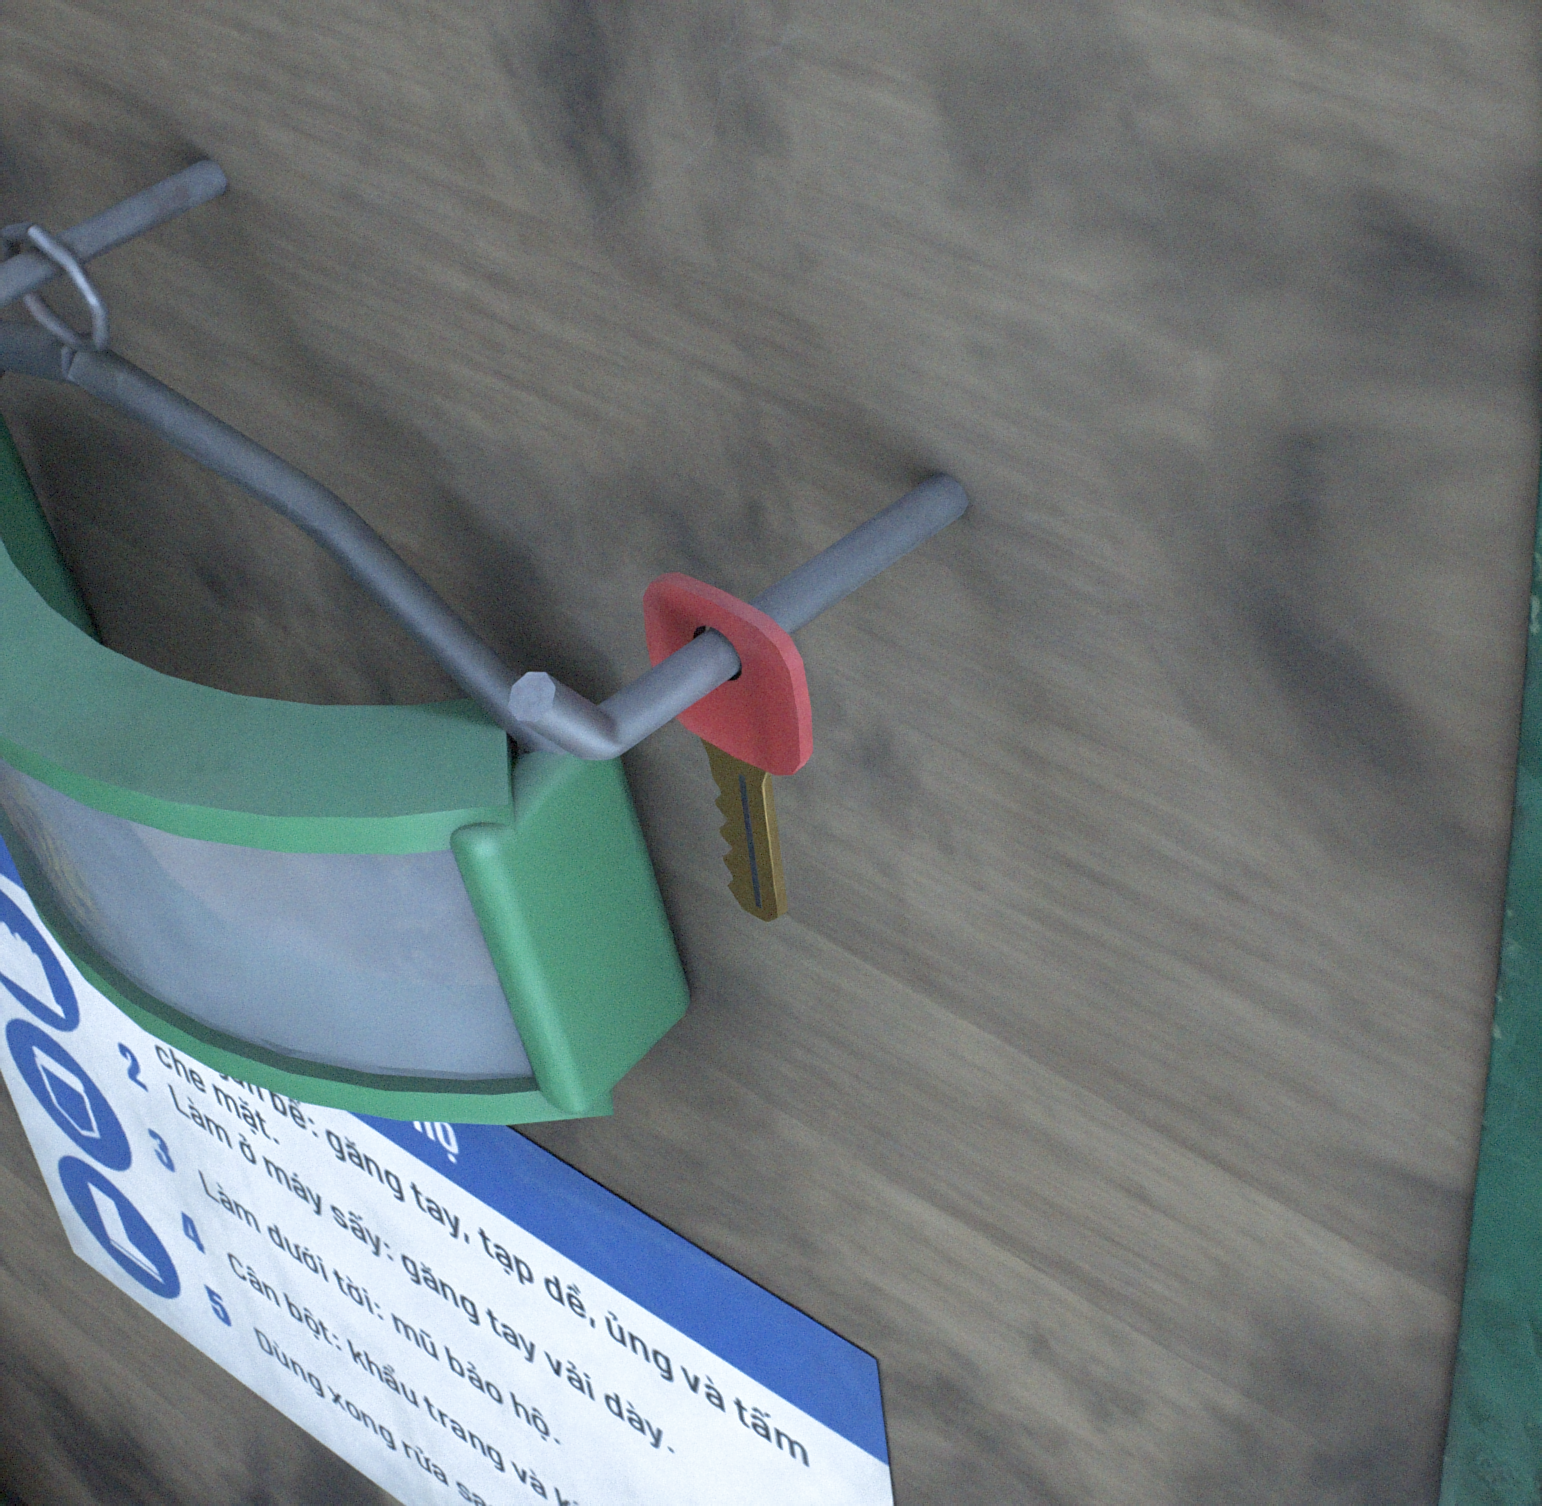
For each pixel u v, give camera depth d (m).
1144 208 0.334
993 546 0.386
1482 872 0.358
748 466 0.412
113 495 0.547
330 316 0.462
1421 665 0.346
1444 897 0.365
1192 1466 0.484
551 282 0.418
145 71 0.458
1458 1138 0.390
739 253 0.387
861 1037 0.477
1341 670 0.355
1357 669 0.353
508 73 0.398
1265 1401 0.458
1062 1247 0.472
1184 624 0.370
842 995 0.473
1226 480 0.350
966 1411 0.525
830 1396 0.557
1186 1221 0.444
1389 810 0.363
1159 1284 0.459
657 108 0.381
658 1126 0.542
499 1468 0.698
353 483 0.486
